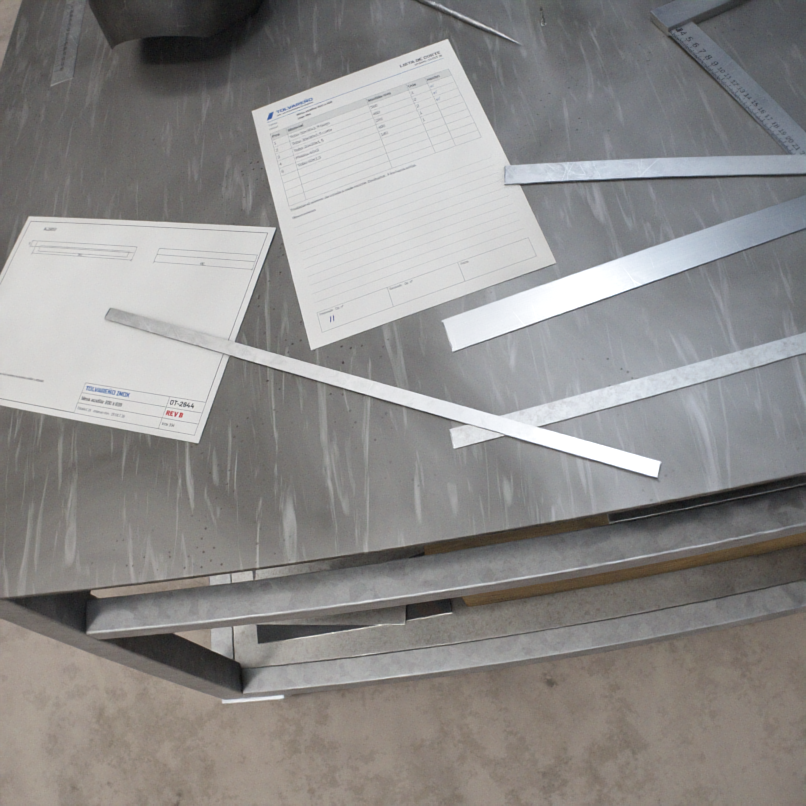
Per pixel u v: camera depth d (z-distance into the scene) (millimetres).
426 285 729
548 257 714
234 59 918
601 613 1231
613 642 1208
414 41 866
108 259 827
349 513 657
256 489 684
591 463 631
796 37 763
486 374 682
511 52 829
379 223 769
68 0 1066
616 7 828
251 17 947
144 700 1580
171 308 781
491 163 771
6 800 1542
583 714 1398
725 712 1341
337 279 752
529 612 1256
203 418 722
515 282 712
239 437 708
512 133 782
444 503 644
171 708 1562
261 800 1450
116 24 869
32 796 1536
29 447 753
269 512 673
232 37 938
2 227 891
